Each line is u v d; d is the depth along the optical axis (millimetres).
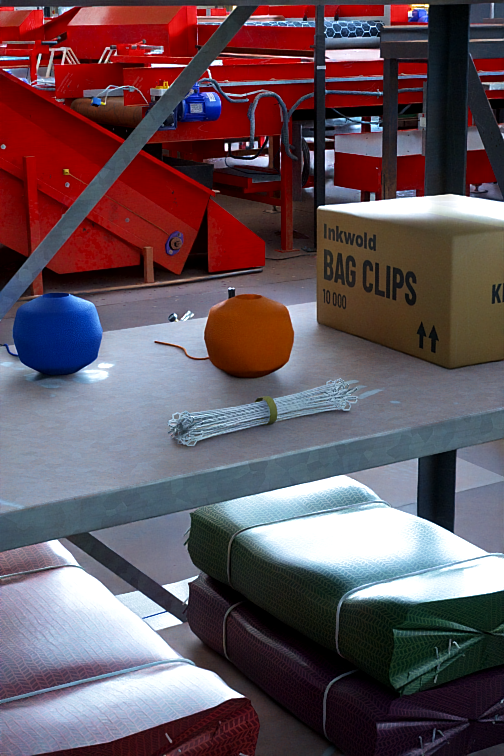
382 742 1280
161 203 6652
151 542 3344
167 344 1444
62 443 1109
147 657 1218
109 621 1291
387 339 1414
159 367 1351
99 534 3402
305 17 11663
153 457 1069
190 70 1504
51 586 1362
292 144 7445
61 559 1430
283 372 1325
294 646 1424
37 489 999
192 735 1100
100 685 1168
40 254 1458
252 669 1472
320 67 7337
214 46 1514
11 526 959
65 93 7743
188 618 1603
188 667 1197
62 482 1014
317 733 1401
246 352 1273
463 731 1341
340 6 11263
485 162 7607
